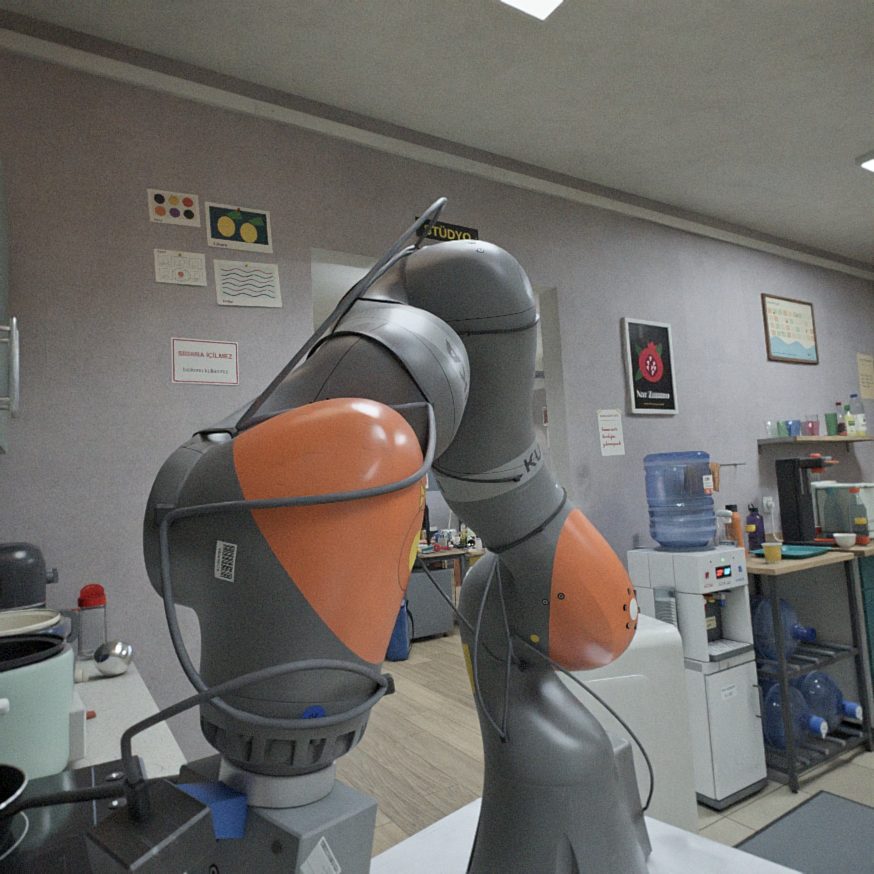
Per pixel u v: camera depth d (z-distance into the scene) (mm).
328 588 319
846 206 3399
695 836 900
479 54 2045
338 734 333
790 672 2546
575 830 735
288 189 2147
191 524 331
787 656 2732
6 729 811
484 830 793
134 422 1818
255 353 2027
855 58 2170
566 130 2515
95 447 1759
